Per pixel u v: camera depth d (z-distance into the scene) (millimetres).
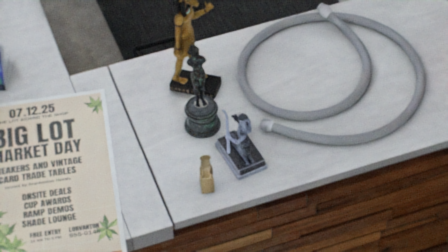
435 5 2607
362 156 2345
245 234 2393
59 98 2459
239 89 2464
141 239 2248
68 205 2285
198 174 2326
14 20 2607
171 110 2432
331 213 2436
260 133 2388
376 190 2435
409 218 2543
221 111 2427
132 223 2255
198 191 2300
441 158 2435
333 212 2436
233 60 2516
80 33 3880
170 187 2307
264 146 2367
